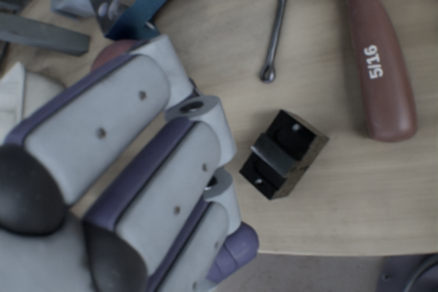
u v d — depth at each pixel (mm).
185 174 74
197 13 273
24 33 296
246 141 240
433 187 164
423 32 168
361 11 169
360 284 987
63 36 340
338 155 200
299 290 1114
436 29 162
